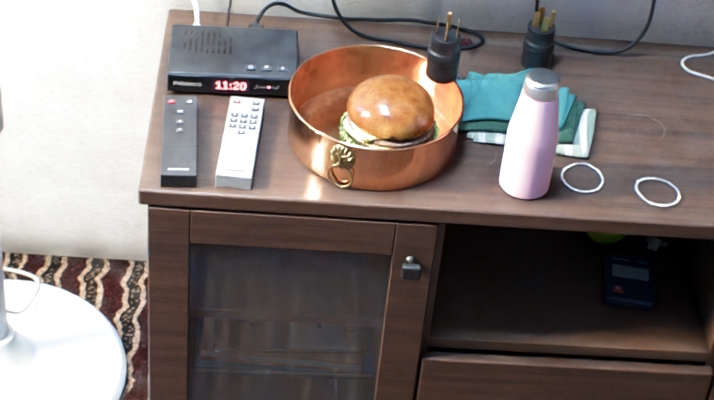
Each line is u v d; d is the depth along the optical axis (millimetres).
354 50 2173
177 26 2229
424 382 2227
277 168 2063
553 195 2068
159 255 2075
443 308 2249
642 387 2237
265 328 2403
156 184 2017
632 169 2125
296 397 2360
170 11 2322
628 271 2317
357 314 2198
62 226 2628
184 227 2045
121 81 2443
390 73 2199
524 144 2001
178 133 2069
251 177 2013
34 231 2634
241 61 2177
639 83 2282
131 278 2641
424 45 2299
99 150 2527
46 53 2409
